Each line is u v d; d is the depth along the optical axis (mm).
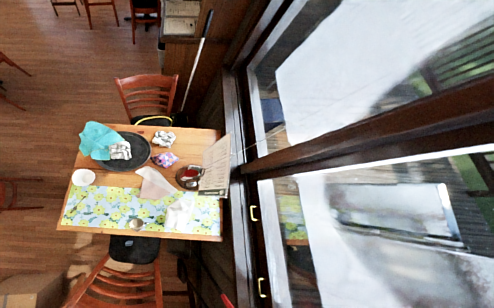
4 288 1128
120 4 2477
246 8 807
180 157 874
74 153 1689
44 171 1627
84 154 879
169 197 804
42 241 1422
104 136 887
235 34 942
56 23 2341
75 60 2109
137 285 770
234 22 873
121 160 864
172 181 832
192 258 1268
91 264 1365
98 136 911
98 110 1859
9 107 1875
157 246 991
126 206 791
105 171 850
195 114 1839
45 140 1738
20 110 1862
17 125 1798
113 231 757
